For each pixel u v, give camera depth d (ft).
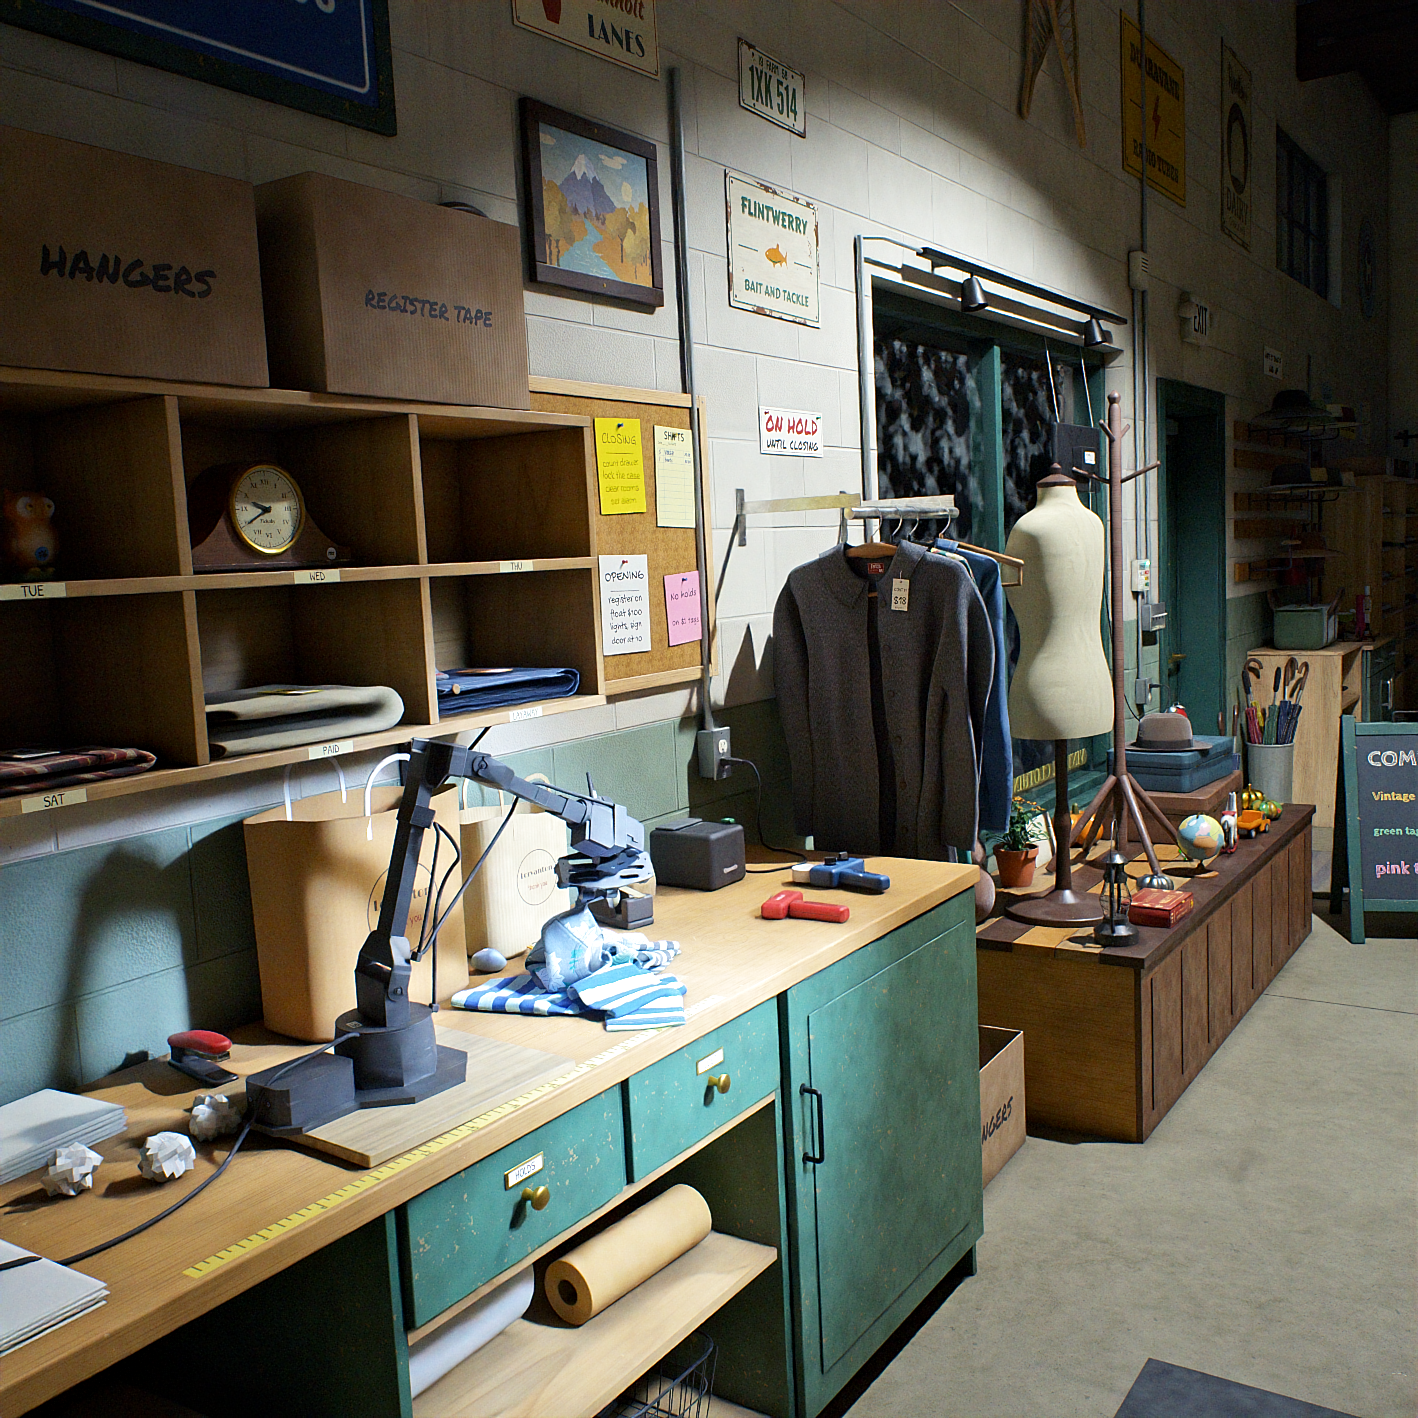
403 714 6.627
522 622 7.828
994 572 10.339
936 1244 9.038
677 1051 6.603
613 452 9.145
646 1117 6.407
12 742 5.704
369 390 6.126
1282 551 26.236
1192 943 12.899
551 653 7.735
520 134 8.391
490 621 7.964
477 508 7.915
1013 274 14.898
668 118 9.641
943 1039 9.053
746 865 9.811
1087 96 16.692
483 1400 6.302
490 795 8.311
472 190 8.063
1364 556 28.649
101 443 5.585
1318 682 23.463
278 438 6.890
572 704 7.390
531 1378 6.454
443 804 7.012
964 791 9.928
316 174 5.846
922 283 13.051
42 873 5.988
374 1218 4.979
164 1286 4.354
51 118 5.941
